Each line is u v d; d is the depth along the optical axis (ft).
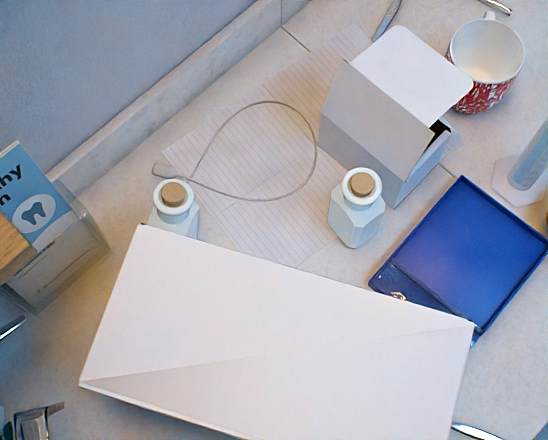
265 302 2.248
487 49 3.020
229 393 2.169
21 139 2.478
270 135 3.027
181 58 2.876
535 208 2.930
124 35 2.494
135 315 2.239
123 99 2.774
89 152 2.754
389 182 2.758
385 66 2.552
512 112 3.070
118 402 2.672
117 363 2.197
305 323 2.229
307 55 3.153
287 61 3.144
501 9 3.237
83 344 2.741
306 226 2.898
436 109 2.496
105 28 2.390
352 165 2.897
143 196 2.937
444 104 2.511
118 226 2.894
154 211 2.589
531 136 3.034
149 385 2.178
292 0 3.099
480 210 2.896
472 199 2.911
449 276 2.807
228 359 2.199
